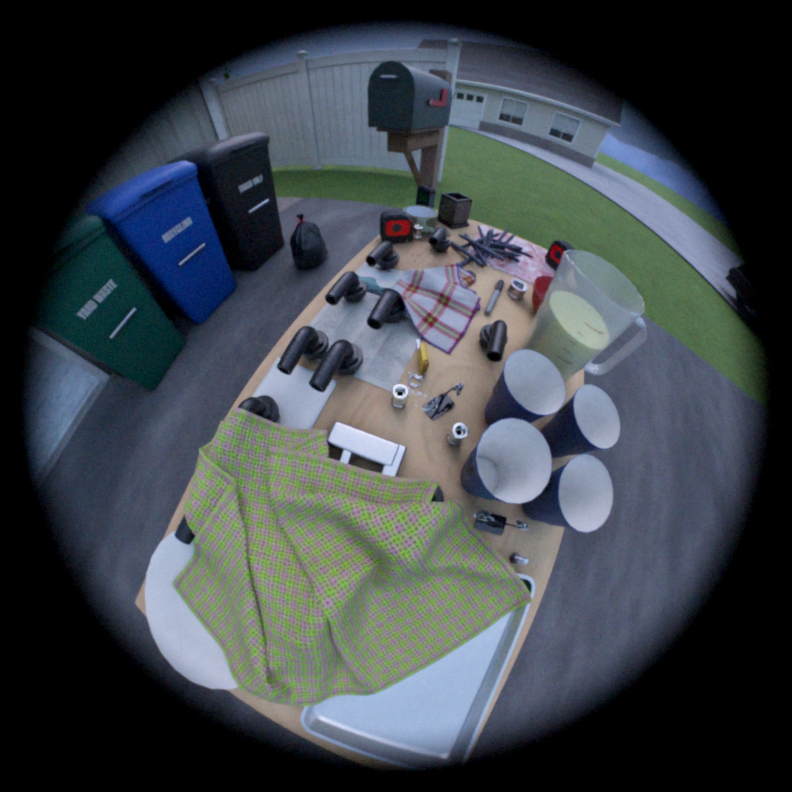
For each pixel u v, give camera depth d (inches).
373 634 9.49
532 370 13.21
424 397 16.03
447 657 8.96
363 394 15.96
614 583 32.73
